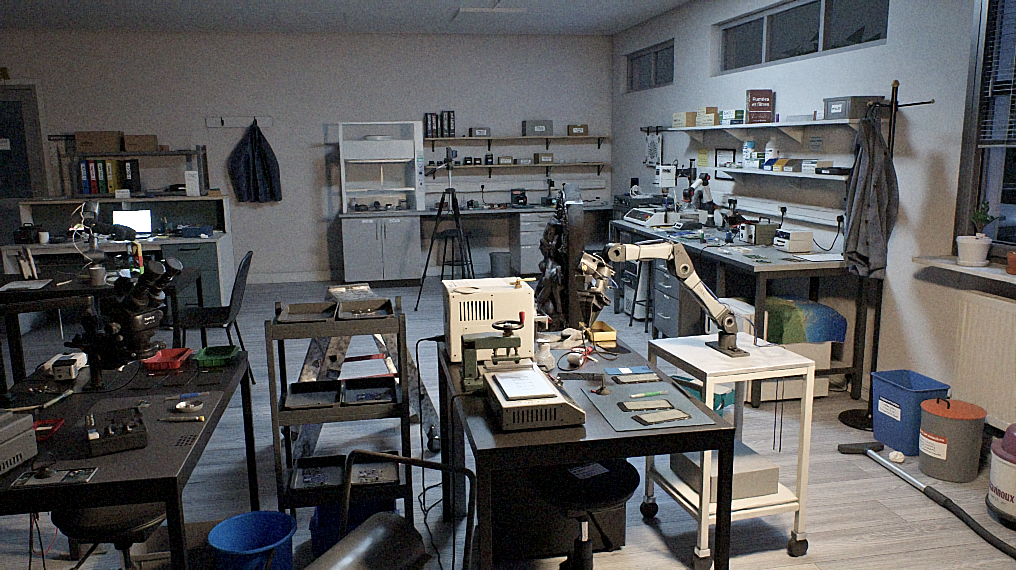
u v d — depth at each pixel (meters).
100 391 2.345
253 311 6.961
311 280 8.445
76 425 2.063
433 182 8.533
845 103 4.124
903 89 4.006
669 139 7.122
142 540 2.136
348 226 7.748
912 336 4.029
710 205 5.939
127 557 2.218
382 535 1.982
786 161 4.820
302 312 2.840
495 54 8.402
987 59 3.458
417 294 7.625
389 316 2.638
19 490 1.683
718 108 6.108
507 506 2.696
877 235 3.712
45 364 2.506
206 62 7.902
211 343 5.856
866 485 3.308
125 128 7.878
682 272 2.645
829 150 4.673
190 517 3.116
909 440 3.579
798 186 5.015
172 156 8.006
